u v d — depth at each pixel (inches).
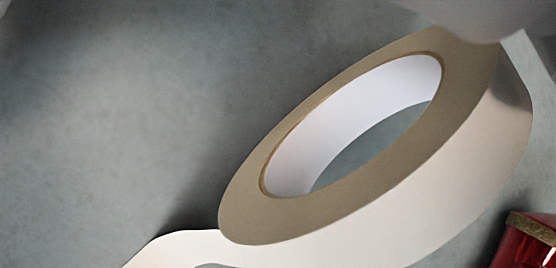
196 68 6.24
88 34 5.69
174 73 6.14
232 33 6.39
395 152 3.51
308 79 6.81
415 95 5.70
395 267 3.40
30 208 5.49
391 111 6.05
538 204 8.90
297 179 5.78
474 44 4.10
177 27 6.12
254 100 6.54
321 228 3.32
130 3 5.87
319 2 6.83
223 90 6.38
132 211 6.01
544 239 6.95
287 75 6.70
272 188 5.15
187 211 6.27
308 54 6.80
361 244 3.32
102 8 5.74
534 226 7.18
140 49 5.96
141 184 6.04
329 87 6.40
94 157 5.80
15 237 5.41
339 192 3.61
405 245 3.29
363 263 3.43
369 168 3.60
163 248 6.10
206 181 6.35
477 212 3.26
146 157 6.05
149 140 6.06
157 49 6.04
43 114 5.53
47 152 5.57
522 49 8.49
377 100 6.01
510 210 8.53
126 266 5.96
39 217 5.54
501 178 3.30
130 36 5.90
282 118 6.70
